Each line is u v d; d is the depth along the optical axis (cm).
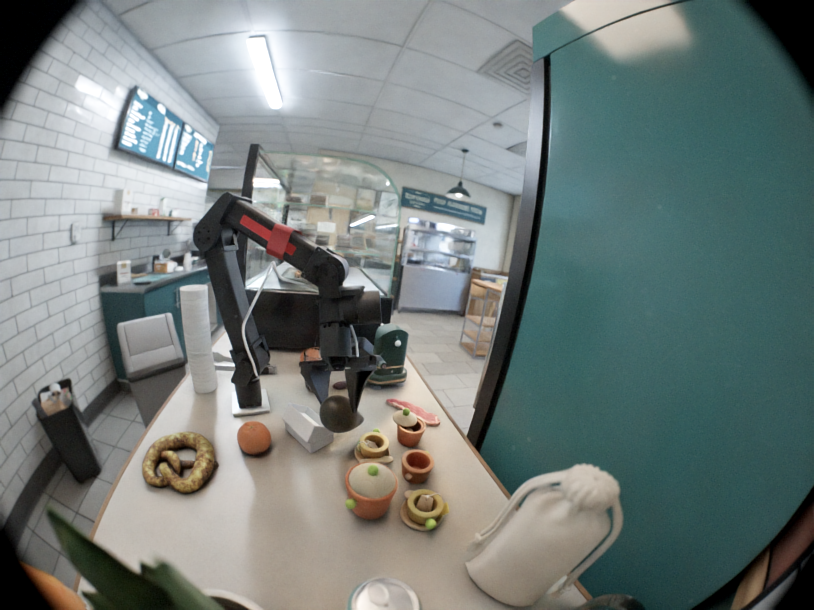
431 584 21.8
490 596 19.8
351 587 20.1
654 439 20.9
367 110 243.9
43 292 41.9
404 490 37.7
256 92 179.5
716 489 10.7
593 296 32.6
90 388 86.4
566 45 27.0
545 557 15.1
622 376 27.2
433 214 490.8
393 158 422.5
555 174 38.1
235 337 43.4
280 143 349.9
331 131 310.1
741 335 12.0
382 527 30.1
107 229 99.4
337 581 20.5
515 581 16.9
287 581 18.5
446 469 43.6
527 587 16.0
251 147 56.0
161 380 90.8
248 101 195.2
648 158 21.1
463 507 35.2
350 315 44.9
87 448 52.5
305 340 79.4
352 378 40.7
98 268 96.7
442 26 100.0
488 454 53.3
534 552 15.9
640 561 15.6
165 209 171.1
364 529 29.2
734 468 9.5
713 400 14.5
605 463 27.0
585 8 18.1
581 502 14.1
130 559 9.2
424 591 20.8
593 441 29.8
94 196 74.7
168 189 176.0
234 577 16.1
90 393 85.6
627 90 20.2
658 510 16.9
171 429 34.4
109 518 11.7
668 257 21.1
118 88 48.5
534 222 44.8
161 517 18.2
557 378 38.3
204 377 47.8
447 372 292.2
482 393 58.2
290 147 373.8
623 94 21.1
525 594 16.3
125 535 11.6
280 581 18.2
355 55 139.1
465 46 118.3
